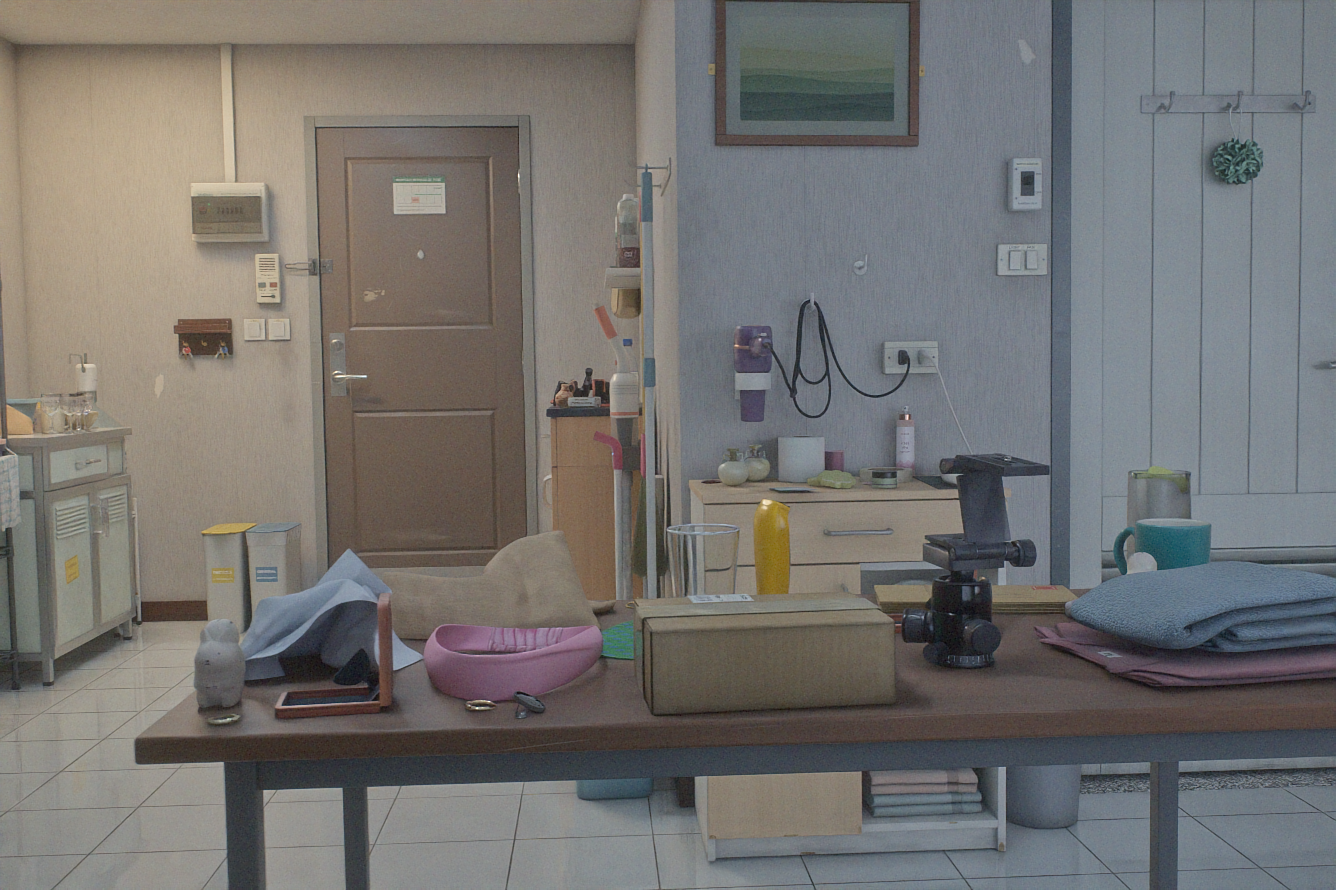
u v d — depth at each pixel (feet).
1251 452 10.259
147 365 17.467
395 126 17.439
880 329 9.728
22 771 10.965
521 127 17.527
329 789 10.368
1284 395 10.247
